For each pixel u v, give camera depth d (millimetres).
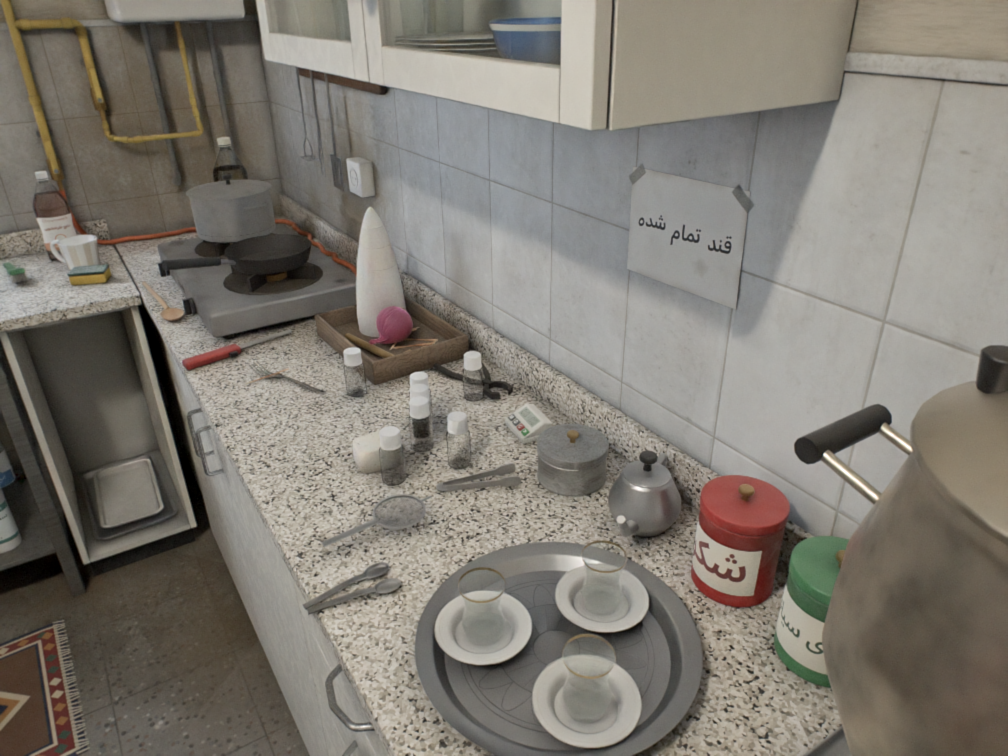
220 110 2363
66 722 1798
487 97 723
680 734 767
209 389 1450
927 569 417
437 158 1532
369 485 1161
